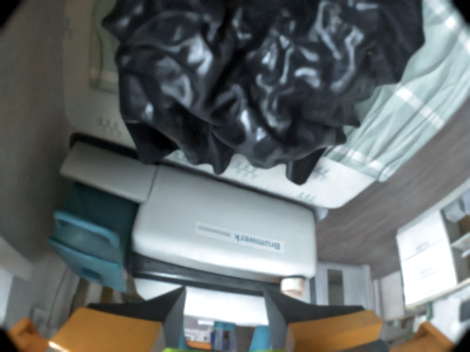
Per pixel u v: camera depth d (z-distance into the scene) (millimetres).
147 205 280
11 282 206
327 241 2517
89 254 235
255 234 313
